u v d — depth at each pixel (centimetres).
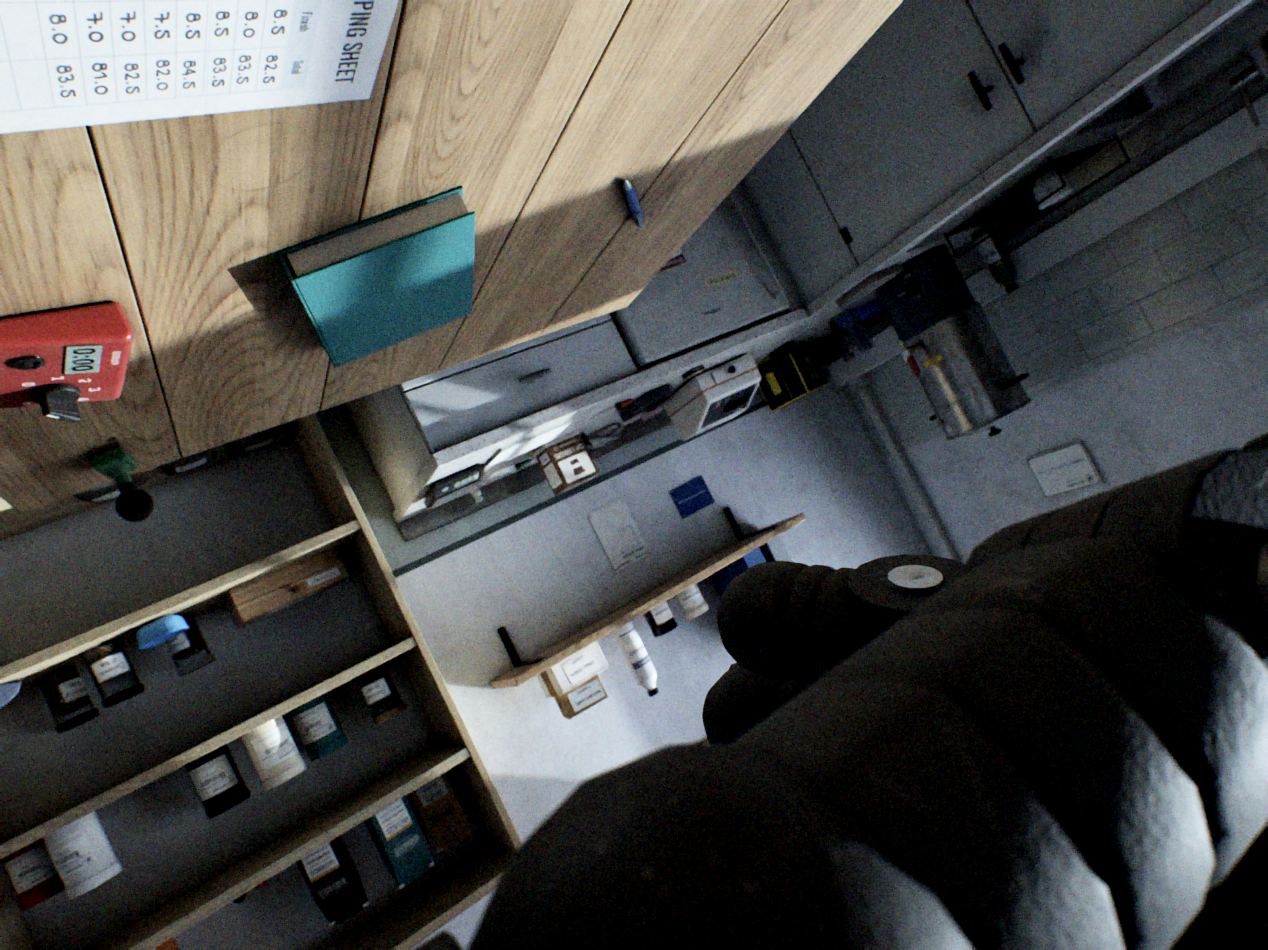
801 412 314.7
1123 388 239.5
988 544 5.5
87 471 82.3
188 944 191.7
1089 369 244.5
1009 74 174.5
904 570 8.8
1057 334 248.4
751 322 235.8
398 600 199.6
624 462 276.1
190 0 36.3
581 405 204.2
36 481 78.6
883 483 323.3
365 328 75.1
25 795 186.0
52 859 166.9
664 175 81.8
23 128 38.5
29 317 52.1
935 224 199.5
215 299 62.3
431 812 207.2
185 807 198.2
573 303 108.1
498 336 105.9
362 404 222.1
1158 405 233.3
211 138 45.5
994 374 229.8
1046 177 196.9
